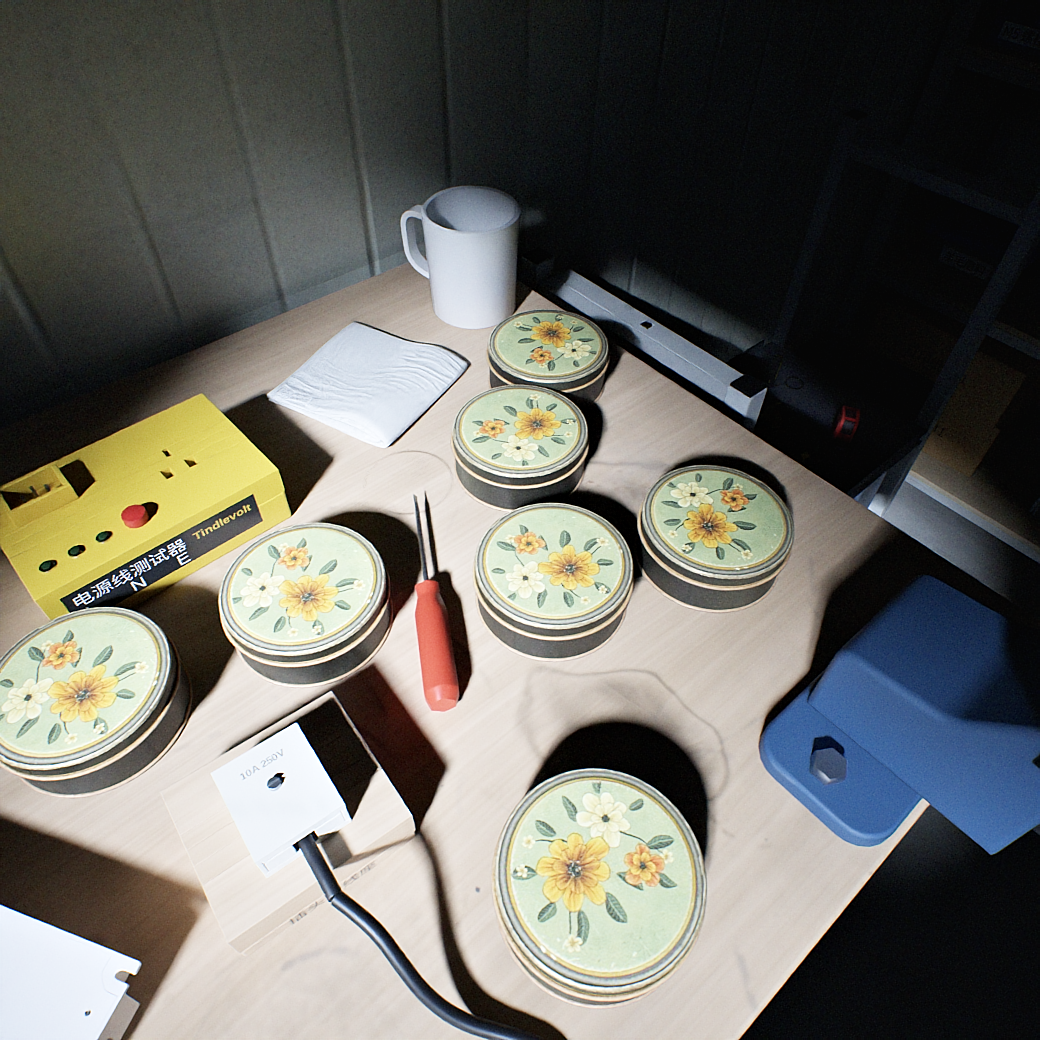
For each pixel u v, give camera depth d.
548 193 0.827
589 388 0.578
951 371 1.115
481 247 0.596
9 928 0.323
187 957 0.342
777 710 0.426
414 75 0.643
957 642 0.370
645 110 0.851
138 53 0.505
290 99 0.587
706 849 0.376
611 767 0.403
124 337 0.611
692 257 1.088
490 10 0.655
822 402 1.230
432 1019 0.328
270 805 0.336
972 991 1.079
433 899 0.359
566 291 0.792
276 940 0.347
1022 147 1.501
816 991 1.076
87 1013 0.306
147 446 0.492
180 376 0.610
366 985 0.336
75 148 0.513
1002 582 1.556
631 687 0.434
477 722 0.419
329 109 0.612
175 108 0.538
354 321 0.655
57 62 0.479
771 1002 1.066
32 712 0.378
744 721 0.422
